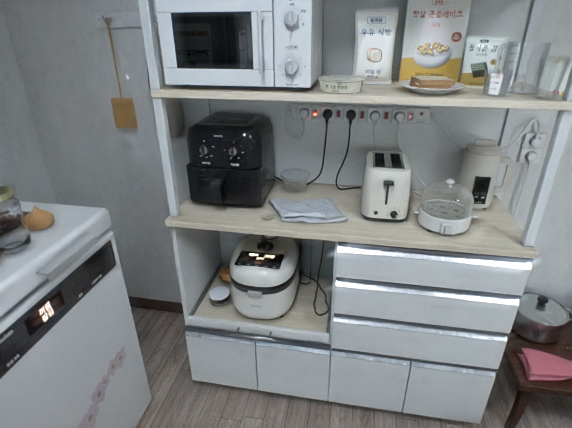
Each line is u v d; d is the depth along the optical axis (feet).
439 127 4.834
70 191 6.444
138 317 7.078
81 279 3.746
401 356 4.696
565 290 5.599
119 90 5.380
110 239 4.168
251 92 3.720
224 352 5.221
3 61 5.402
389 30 3.873
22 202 4.204
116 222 6.548
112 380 4.392
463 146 4.810
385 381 4.920
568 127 3.367
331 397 5.223
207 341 5.189
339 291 4.447
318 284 5.790
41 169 6.222
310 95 3.626
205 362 5.376
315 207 4.728
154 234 6.511
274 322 5.063
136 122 5.550
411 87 3.550
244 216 4.532
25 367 3.153
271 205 4.799
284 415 5.306
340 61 4.712
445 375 4.701
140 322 6.960
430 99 3.451
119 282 4.393
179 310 7.158
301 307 5.326
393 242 4.047
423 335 4.501
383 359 4.797
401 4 4.338
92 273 3.893
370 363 4.834
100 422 4.220
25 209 4.046
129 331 4.673
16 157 5.739
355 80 3.553
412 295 4.292
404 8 4.350
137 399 4.973
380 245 4.119
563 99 3.335
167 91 3.860
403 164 4.327
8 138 5.580
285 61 3.598
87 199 6.451
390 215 4.320
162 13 3.611
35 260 3.193
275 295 4.850
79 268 3.707
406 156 4.593
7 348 2.960
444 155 4.970
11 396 3.034
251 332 4.990
